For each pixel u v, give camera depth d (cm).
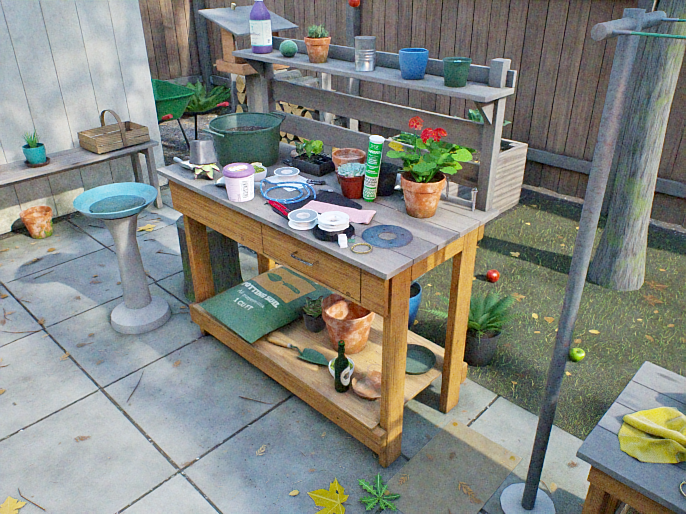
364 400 208.1
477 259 342.3
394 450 205.5
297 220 182.7
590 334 275.5
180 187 232.6
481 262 339.0
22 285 319.5
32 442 217.6
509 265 333.1
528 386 243.2
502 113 181.6
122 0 384.4
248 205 201.6
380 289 167.4
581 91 387.1
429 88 178.9
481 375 249.6
